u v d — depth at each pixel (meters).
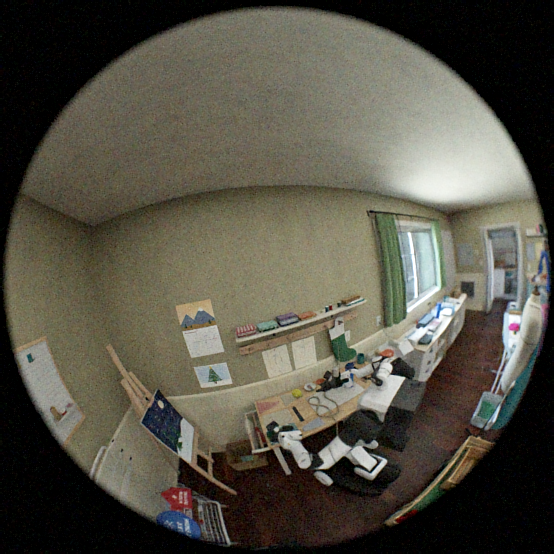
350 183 1.400
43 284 0.257
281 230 1.327
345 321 1.496
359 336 1.581
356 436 0.392
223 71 0.229
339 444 0.398
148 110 0.271
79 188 0.380
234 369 1.221
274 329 1.158
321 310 1.390
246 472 0.846
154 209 1.028
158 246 1.053
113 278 0.927
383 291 1.680
